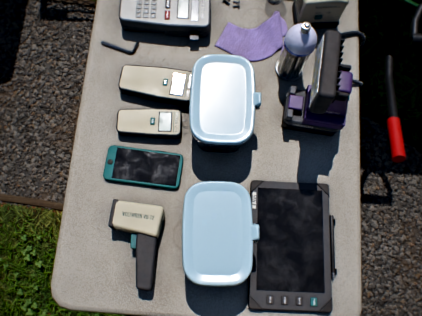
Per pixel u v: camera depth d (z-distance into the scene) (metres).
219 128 0.916
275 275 0.932
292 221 0.962
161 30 1.073
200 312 0.922
